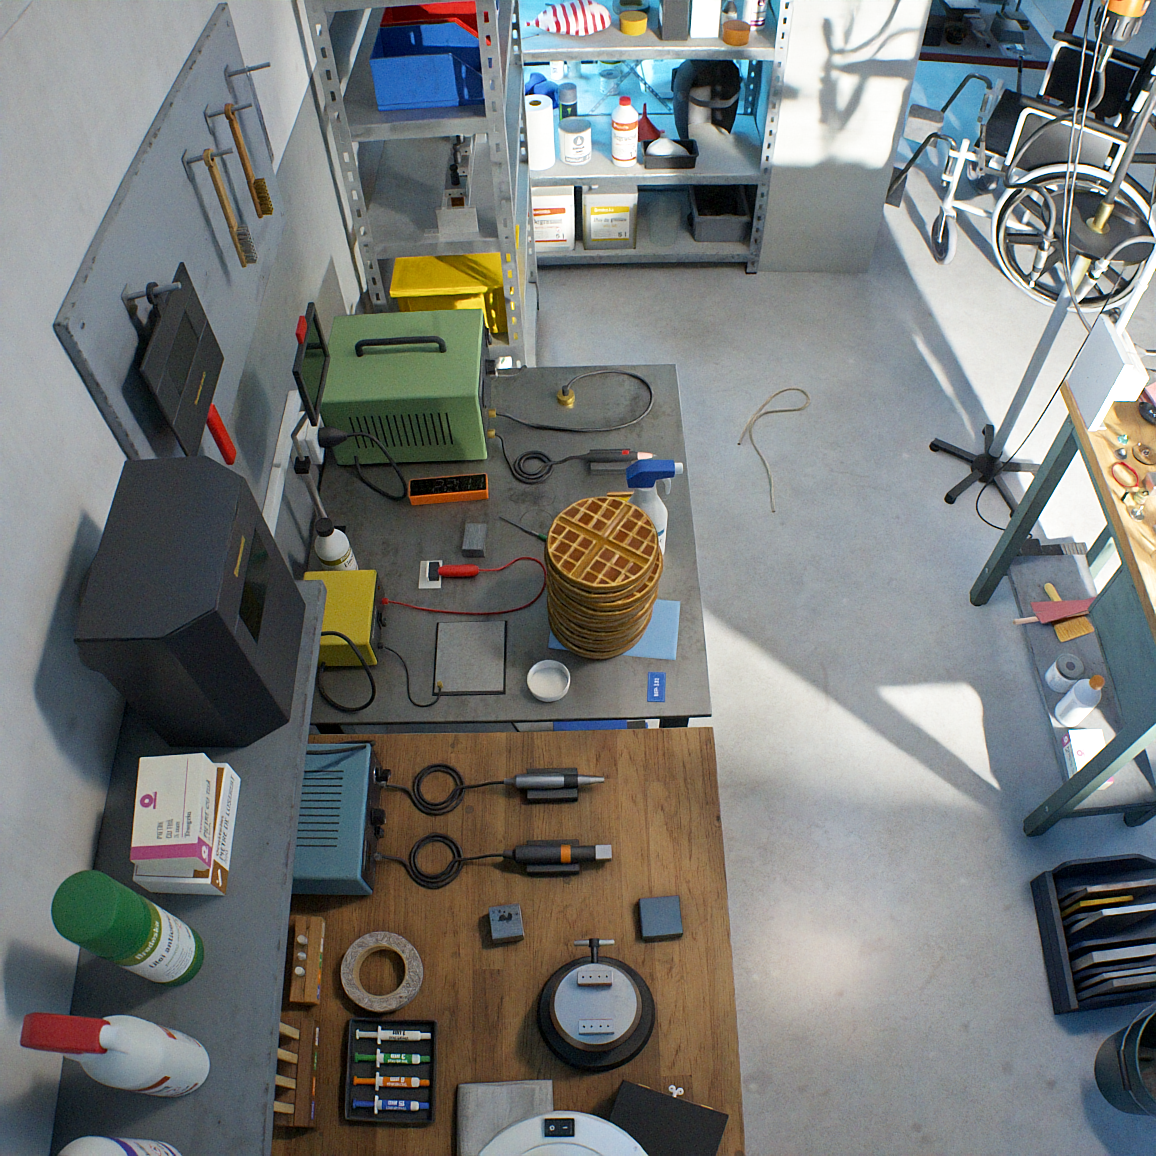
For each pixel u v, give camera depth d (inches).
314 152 73.08
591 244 132.72
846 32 104.30
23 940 31.64
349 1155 48.88
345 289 84.44
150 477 36.16
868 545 110.56
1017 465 114.83
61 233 35.51
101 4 37.06
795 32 104.57
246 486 36.29
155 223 43.18
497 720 63.31
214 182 47.29
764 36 107.80
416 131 74.53
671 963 54.64
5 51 30.33
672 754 61.74
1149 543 69.29
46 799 34.25
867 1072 80.12
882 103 112.45
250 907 36.62
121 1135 31.71
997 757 96.07
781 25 103.30
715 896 56.72
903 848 91.34
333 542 65.55
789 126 115.84
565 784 59.43
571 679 64.76
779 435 119.67
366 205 92.47
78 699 37.29
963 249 139.89
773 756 97.00
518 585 68.81
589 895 56.95
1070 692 86.59
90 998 34.49
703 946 55.12
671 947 55.15
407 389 68.82
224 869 36.97
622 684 64.49
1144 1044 79.40
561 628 64.36
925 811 93.29
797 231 130.29
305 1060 50.19
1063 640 93.98
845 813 93.51
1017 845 90.92
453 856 58.39
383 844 58.83
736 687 101.26
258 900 36.78
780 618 105.61
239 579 35.36
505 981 54.25
